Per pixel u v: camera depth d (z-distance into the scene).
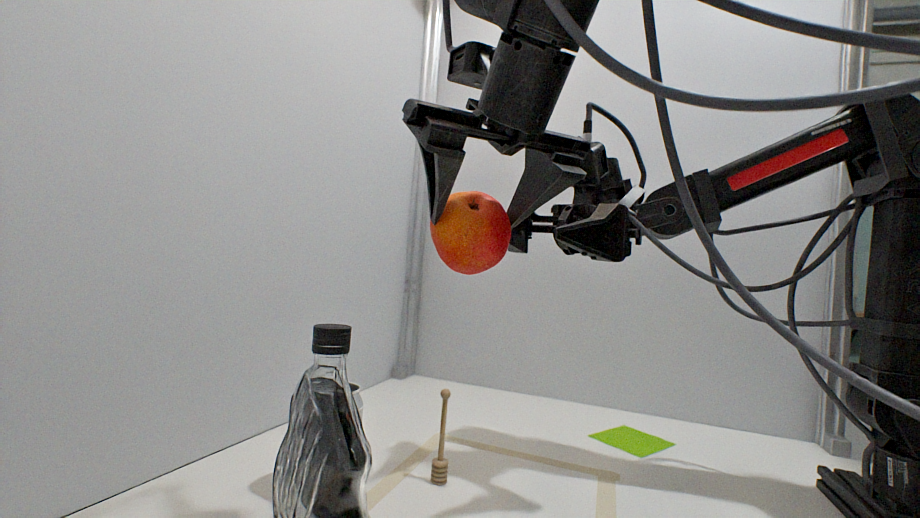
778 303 0.802
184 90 0.489
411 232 1.019
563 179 0.371
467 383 0.992
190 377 0.520
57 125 0.383
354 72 0.782
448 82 1.034
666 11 0.882
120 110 0.429
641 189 0.556
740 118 0.832
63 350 0.399
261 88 0.590
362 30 0.796
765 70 0.822
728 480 0.596
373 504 0.469
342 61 0.748
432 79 1.016
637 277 0.882
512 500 0.500
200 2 0.499
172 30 0.472
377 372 0.933
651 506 0.511
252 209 0.590
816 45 0.797
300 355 0.700
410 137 0.999
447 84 1.035
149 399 0.476
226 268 0.557
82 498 0.422
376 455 0.589
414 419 0.737
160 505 0.438
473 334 0.992
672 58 0.875
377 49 0.847
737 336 0.821
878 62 1.798
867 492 0.508
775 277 0.805
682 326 0.852
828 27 0.247
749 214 0.822
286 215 0.650
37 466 0.386
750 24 0.832
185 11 0.484
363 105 0.816
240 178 0.568
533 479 0.555
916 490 0.458
